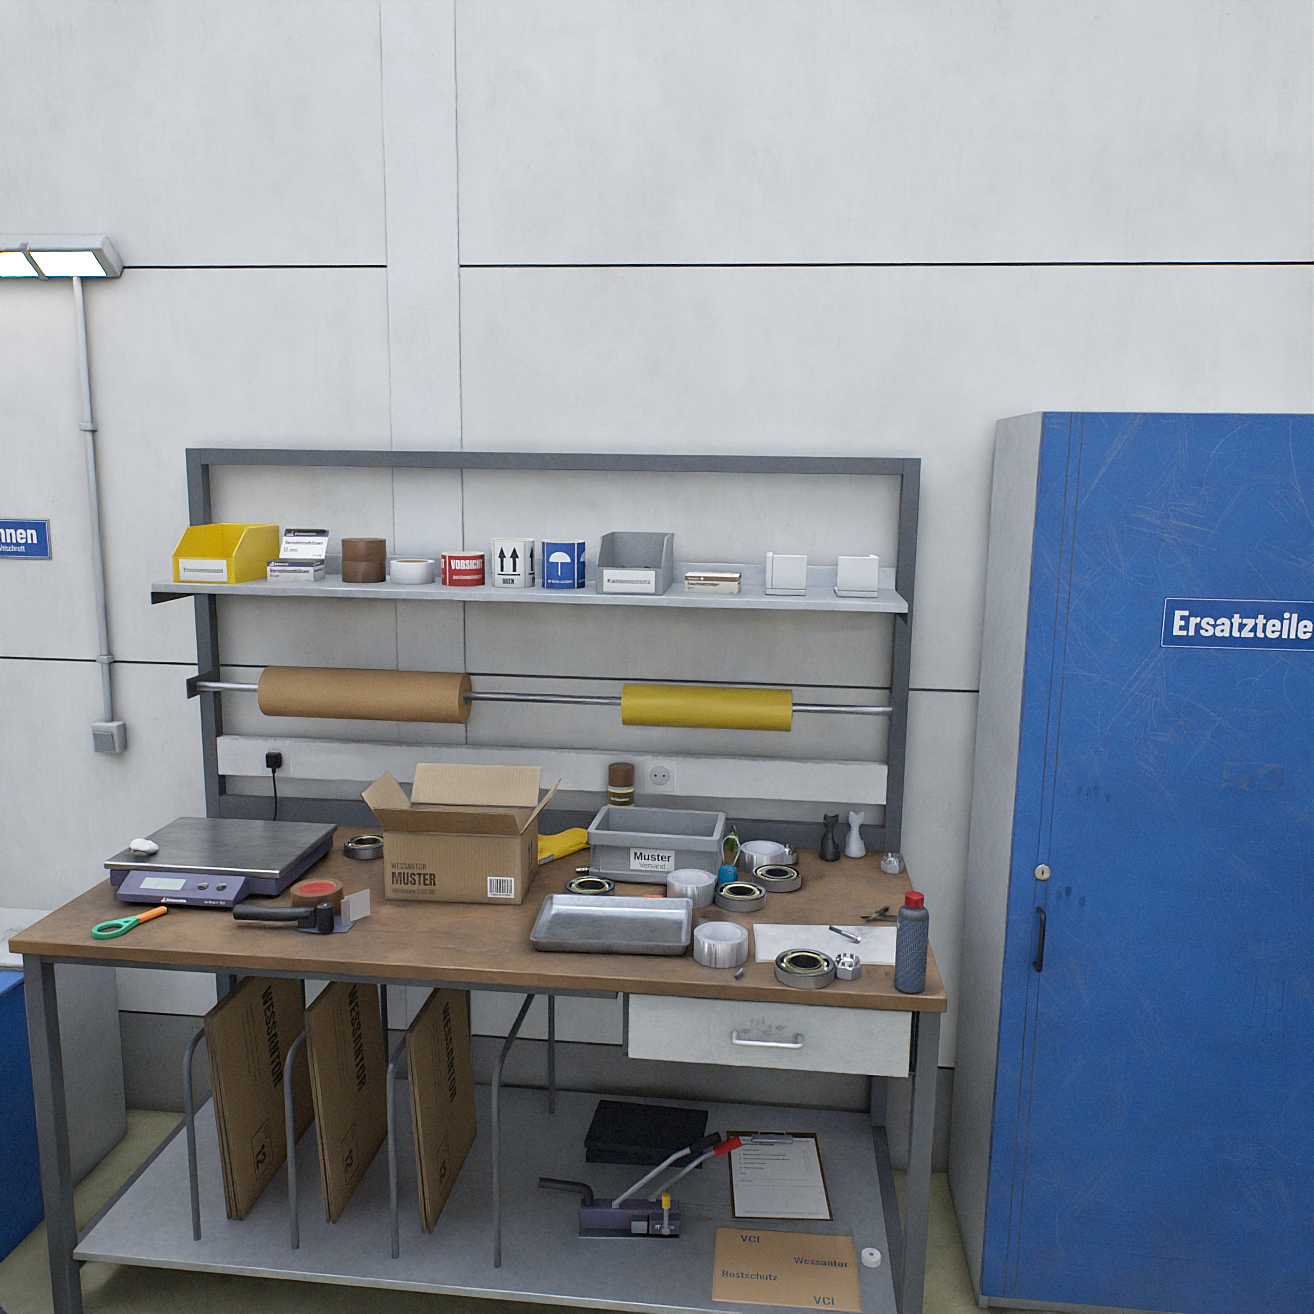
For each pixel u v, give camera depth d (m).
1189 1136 2.317
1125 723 2.187
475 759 2.810
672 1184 2.585
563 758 2.785
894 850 2.735
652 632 2.768
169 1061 3.121
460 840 2.359
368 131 2.637
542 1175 2.611
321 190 2.672
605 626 2.778
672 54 2.537
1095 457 2.109
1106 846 2.232
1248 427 2.072
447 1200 2.518
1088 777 2.213
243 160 2.679
